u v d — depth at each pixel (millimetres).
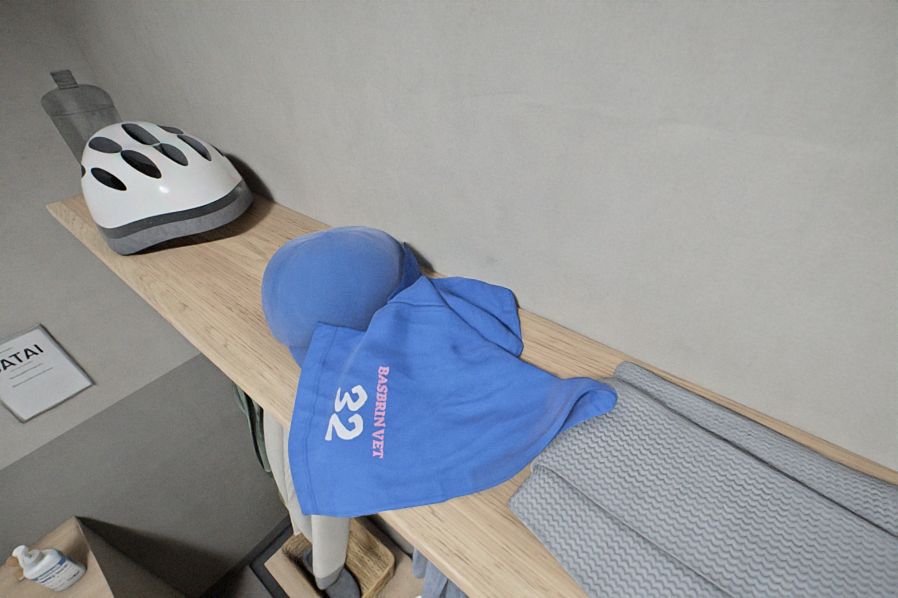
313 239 371
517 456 290
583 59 275
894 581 210
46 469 1150
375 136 444
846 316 258
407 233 499
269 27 460
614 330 378
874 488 253
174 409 1376
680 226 292
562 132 311
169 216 520
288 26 440
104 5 700
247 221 625
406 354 356
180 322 446
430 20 331
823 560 218
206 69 597
